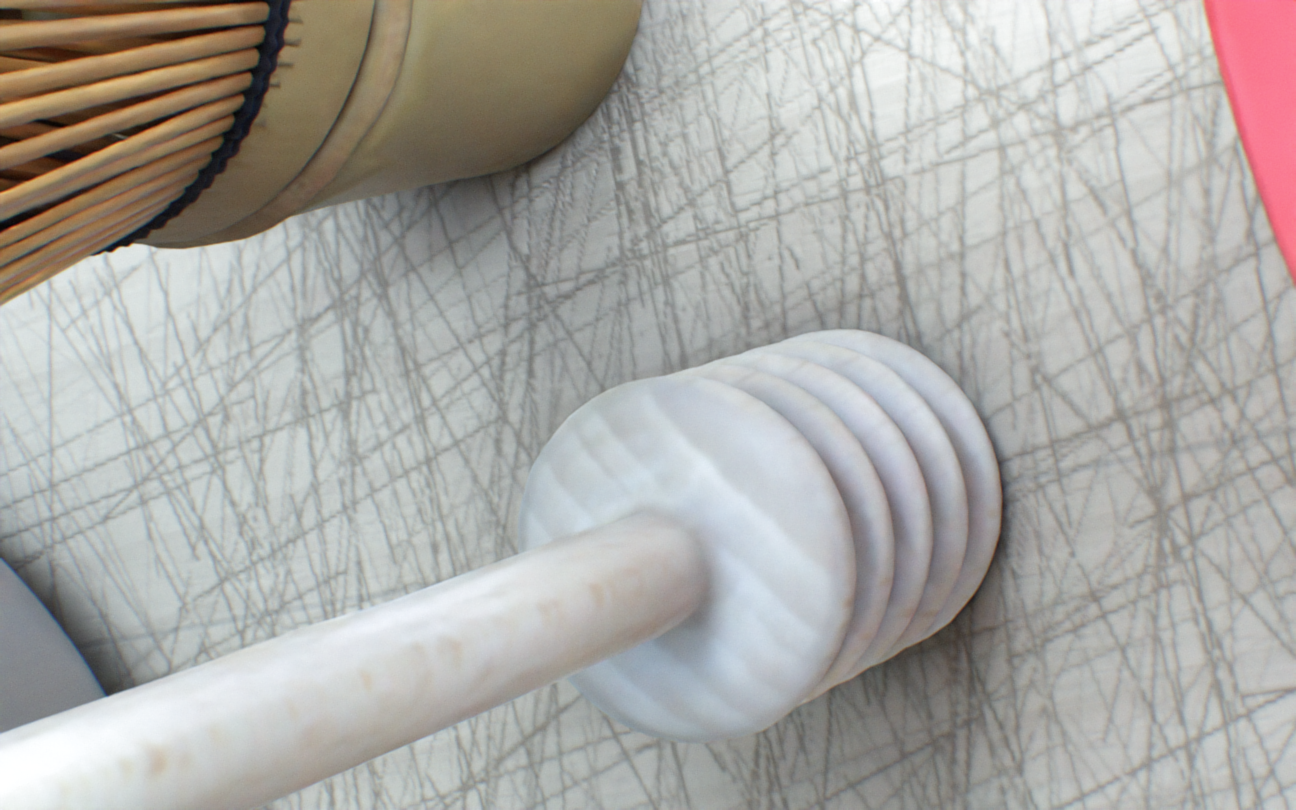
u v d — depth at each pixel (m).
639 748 0.195
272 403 0.204
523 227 0.193
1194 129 0.172
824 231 0.184
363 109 0.160
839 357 0.175
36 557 0.216
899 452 0.169
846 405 0.169
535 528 0.166
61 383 0.212
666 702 0.163
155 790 0.117
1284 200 0.075
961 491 0.174
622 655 0.164
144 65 0.135
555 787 0.198
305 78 0.154
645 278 0.190
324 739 0.127
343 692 0.129
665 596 0.155
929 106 0.180
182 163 0.146
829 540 0.158
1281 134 0.075
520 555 0.149
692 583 0.158
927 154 0.180
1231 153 0.171
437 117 0.170
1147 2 0.173
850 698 0.187
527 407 0.195
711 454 0.160
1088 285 0.177
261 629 0.207
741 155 0.186
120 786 0.115
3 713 0.197
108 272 0.209
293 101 0.154
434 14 0.163
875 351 0.180
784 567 0.159
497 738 0.200
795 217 0.185
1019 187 0.178
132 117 0.136
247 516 0.206
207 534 0.208
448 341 0.197
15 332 0.214
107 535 0.212
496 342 0.195
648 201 0.189
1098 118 0.175
